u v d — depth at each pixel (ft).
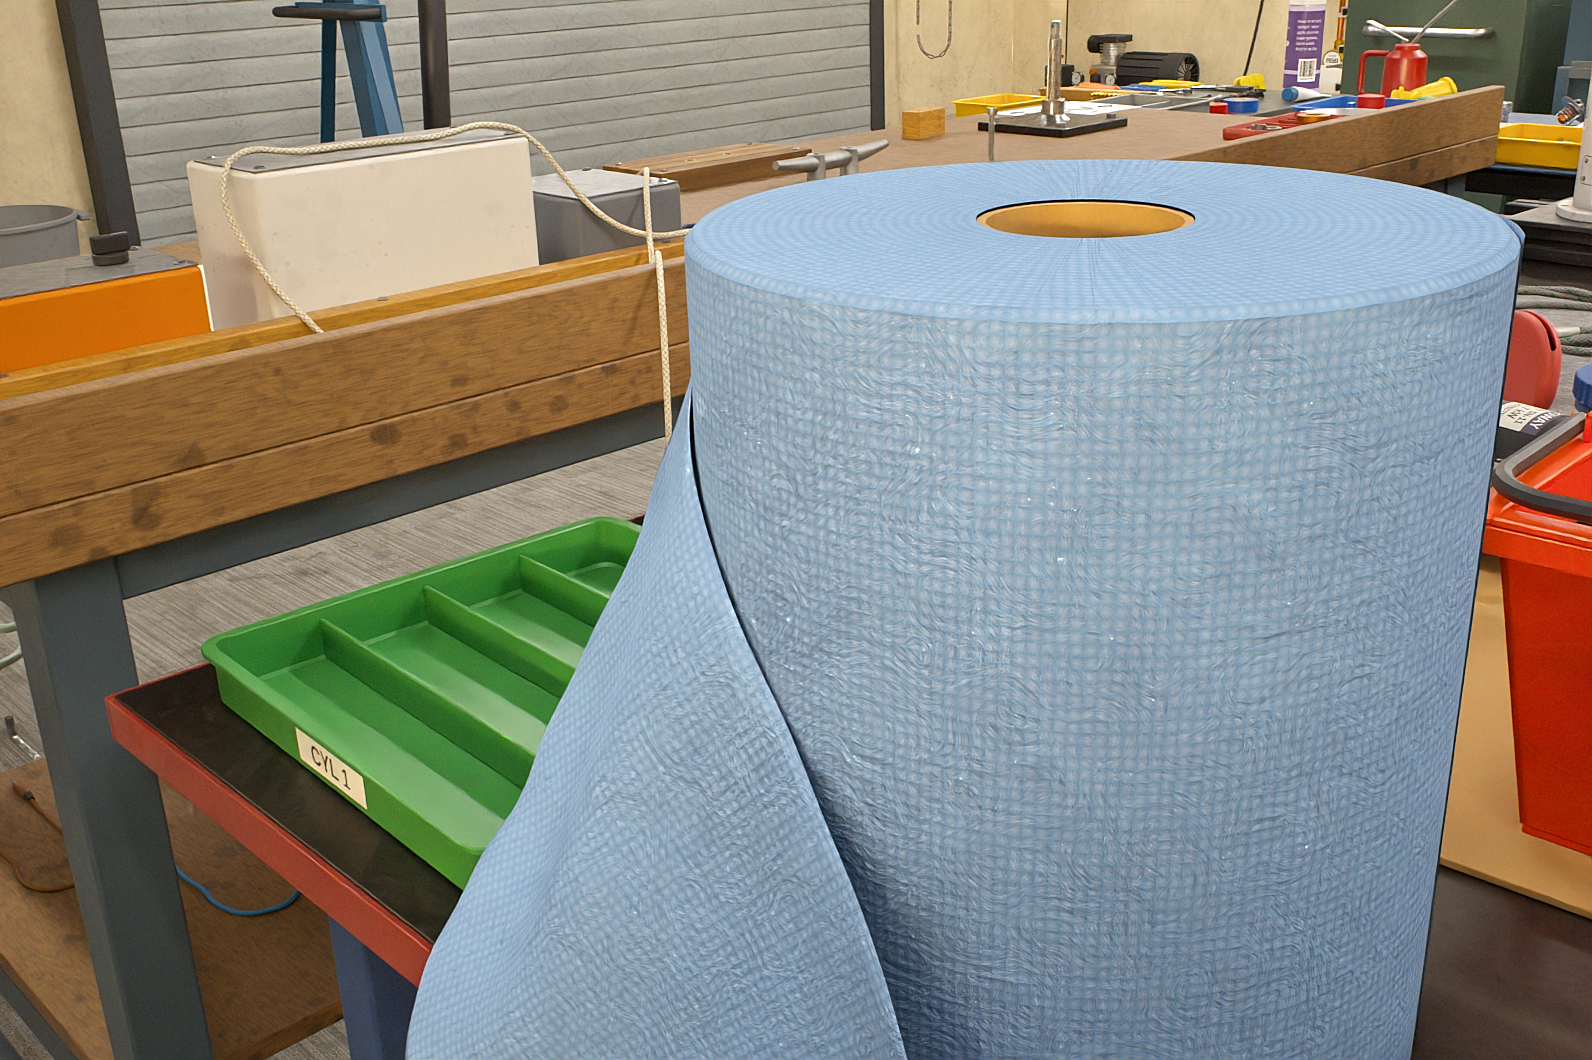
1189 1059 1.577
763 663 1.623
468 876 2.257
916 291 1.393
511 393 3.571
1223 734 1.448
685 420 1.842
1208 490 1.358
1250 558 1.388
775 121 19.892
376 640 3.080
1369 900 1.599
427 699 2.720
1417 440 1.418
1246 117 7.532
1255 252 1.502
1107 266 1.464
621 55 18.037
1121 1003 1.548
